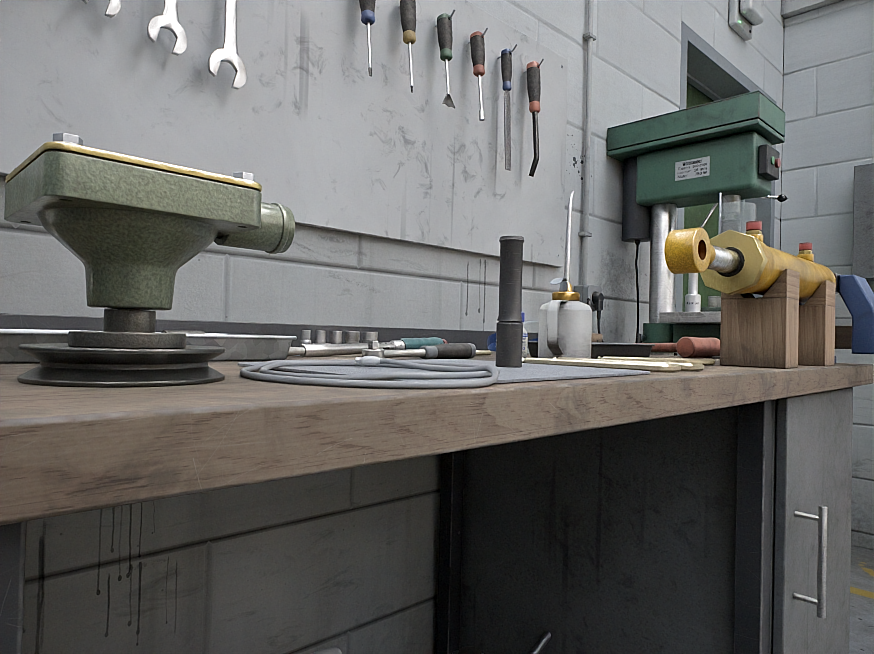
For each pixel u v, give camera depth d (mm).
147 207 364
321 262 1213
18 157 843
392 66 1307
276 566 1146
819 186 3017
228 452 289
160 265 405
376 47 1277
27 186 362
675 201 1855
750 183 1669
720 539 1001
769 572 937
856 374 1149
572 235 1821
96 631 933
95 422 250
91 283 396
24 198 367
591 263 1895
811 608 1031
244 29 1073
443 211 1417
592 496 1172
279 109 1121
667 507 1066
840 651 1166
